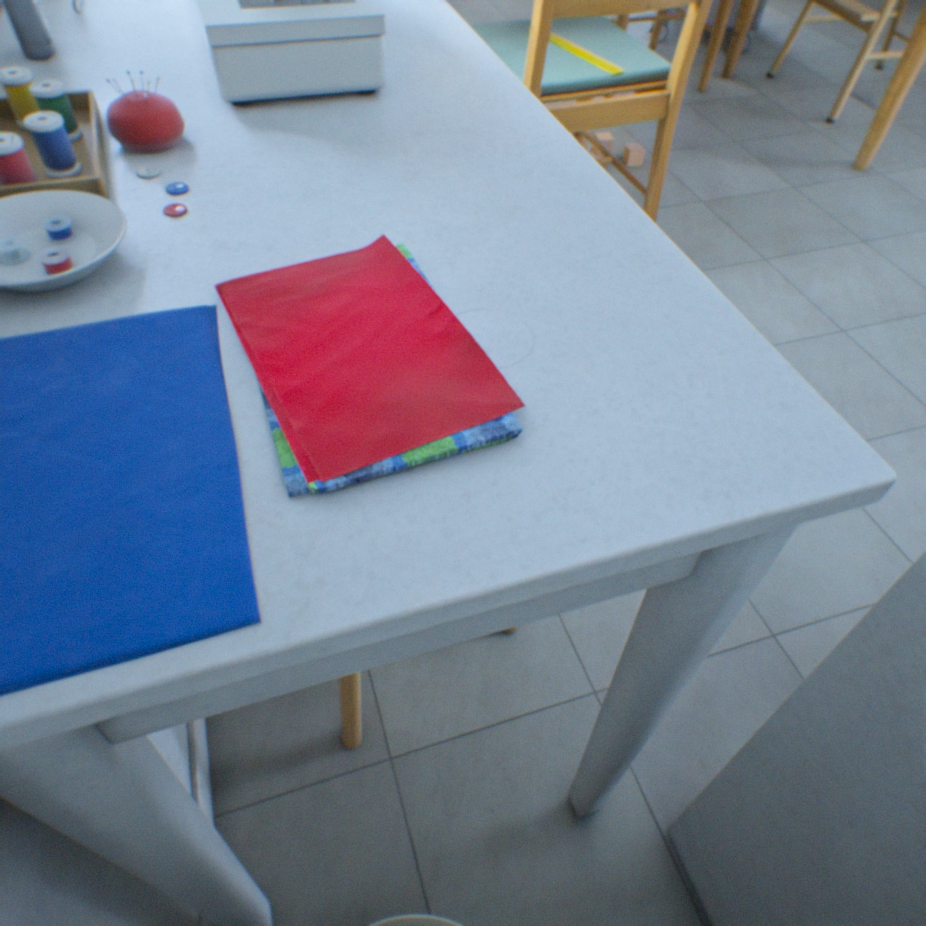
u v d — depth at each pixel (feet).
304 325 1.536
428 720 3.472
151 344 1.515
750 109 8.562
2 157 1.778
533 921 2.936
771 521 1.292
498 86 2.532
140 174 1.995
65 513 1.211
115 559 1.153
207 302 1.630
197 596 1.110
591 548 1.206
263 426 1.373
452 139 2.239
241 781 3.259
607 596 1.618
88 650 1.044
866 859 1.925
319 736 3.404
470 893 2.994
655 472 1.327
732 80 9.155
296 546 1.188
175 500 1.237
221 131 2.215
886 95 7.074
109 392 1.412
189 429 1.350
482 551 1.194
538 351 1.554
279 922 2.906
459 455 1.339
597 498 1.280
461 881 3.022
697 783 3.322
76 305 1.604
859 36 10.378
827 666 1.895
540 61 4.599
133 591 1.115
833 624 3.910
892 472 1.348
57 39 2.658
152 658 1.048
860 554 4.232
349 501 1.256
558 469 1.324
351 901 2.961
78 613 1.086
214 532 1.192
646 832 3.174
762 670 3.712
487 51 2.756
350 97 2.424
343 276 1.664
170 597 1.109
